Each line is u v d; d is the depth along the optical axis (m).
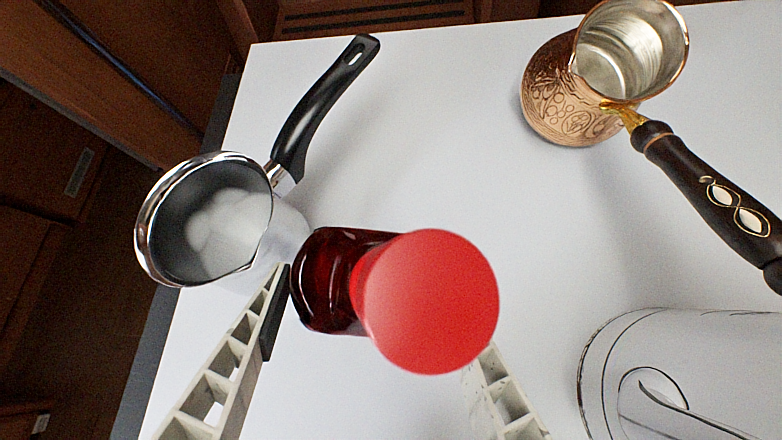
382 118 0.342
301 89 0.374
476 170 0.304
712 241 0.252
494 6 0.971
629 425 0.154
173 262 0.215
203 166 0.224
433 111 0.336
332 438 0.239
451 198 0.297
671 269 0.249
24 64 0.570
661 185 0.274
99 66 0.700
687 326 0.173
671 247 0.254
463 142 0.317
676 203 0.266
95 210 1.443
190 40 0.967
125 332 1.207
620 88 0.293
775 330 0.134
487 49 0.356
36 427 1.086
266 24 0.938
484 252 0.274
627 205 0.271
